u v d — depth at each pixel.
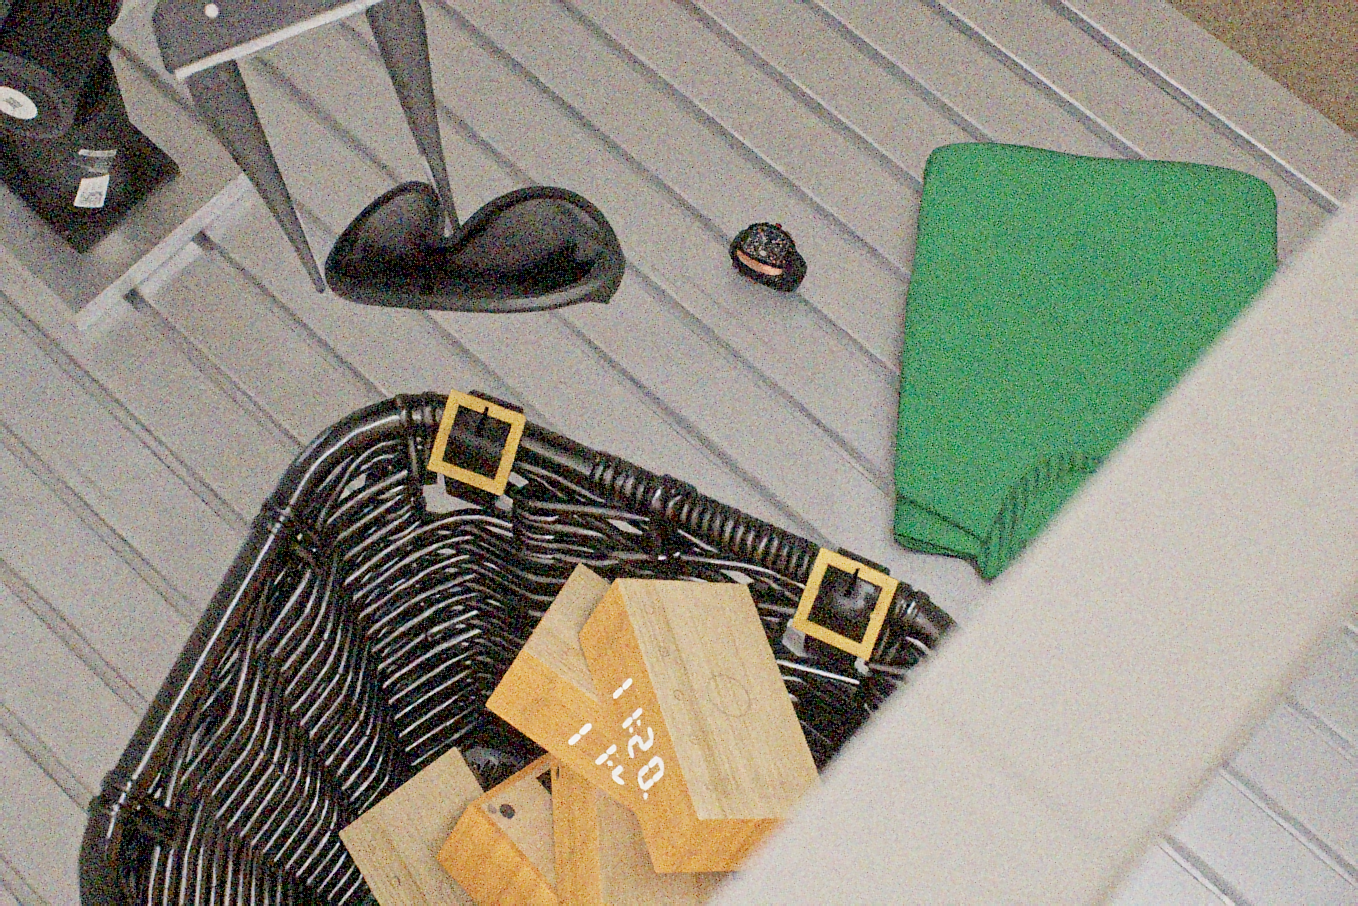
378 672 1.196
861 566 1.074
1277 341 0.339
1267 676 0.316
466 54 1.482
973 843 0.305
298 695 1.133
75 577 1.323
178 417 1.368
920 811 0.307
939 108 1.487
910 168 1.453
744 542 1.089
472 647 1.224
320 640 1.128
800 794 1.029
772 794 1.022
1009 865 0.304
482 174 1.444
